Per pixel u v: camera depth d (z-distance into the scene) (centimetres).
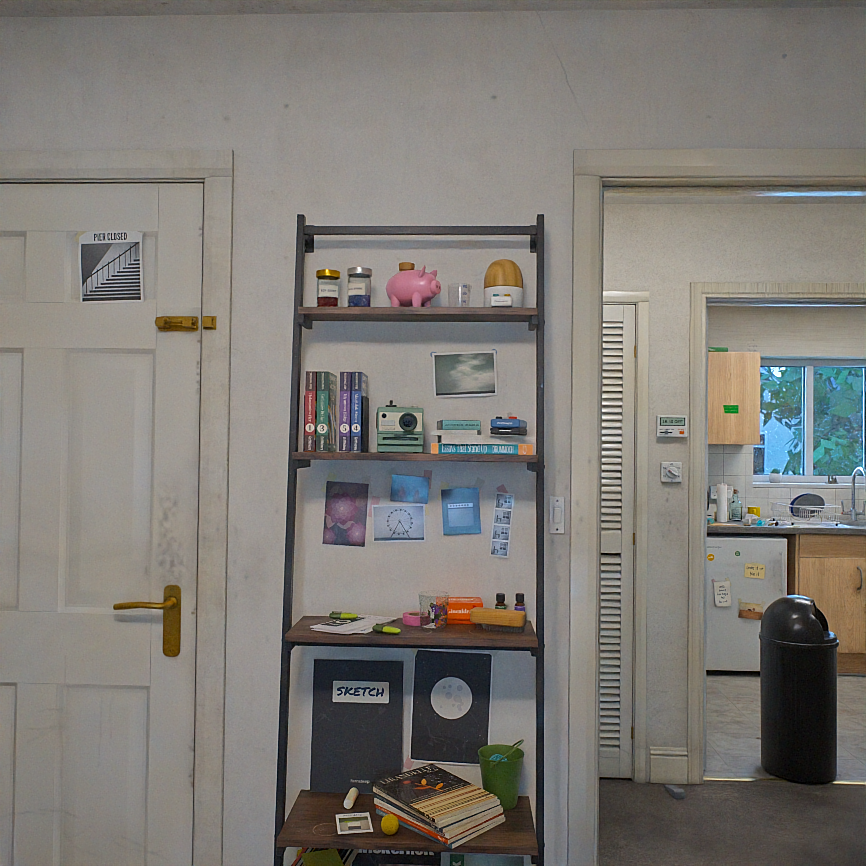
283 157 192.8
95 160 193.1
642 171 187.7
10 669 193.8
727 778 339.3
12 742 194.5
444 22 191.7
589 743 185.8
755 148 186.4
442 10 191.0
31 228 195.5
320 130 192.5
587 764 185.6
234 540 191.7
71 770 193.3
